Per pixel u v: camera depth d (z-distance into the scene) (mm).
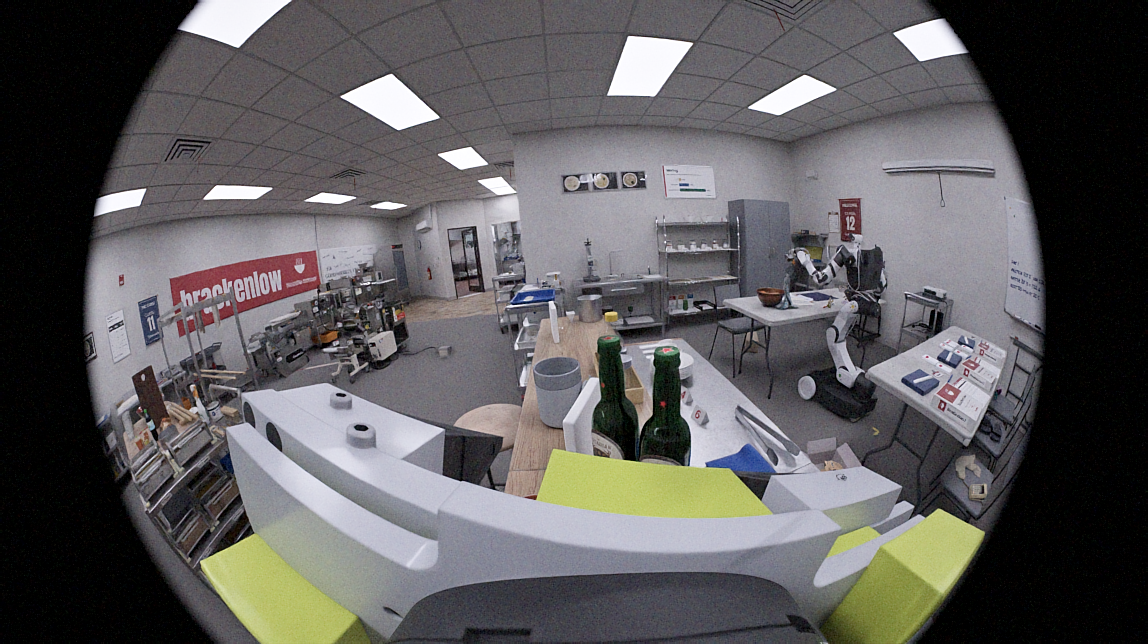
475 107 2685
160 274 1228
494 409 1177
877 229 2311
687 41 1563
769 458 505
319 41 851
